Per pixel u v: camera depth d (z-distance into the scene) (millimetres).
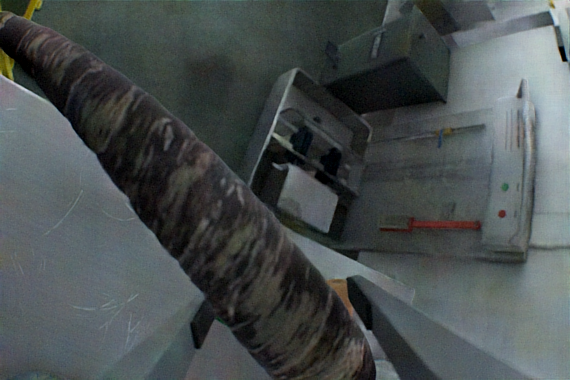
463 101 1400
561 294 789
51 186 329
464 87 1423
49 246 324
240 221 100
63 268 332
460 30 1439
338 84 1611
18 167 305
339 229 1584
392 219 1310
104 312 356
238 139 1462
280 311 100
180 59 1312
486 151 1165
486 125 1203
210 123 1388
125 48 1175
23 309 297
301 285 105
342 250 1599
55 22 998
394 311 86
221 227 98
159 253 403
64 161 338
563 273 811
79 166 349
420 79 1349
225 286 99
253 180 1298
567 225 857
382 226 1342
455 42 1566
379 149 1621
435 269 1199
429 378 54
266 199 1393
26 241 307
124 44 1171
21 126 306
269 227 106
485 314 971
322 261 555
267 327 100
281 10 1625
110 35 1136
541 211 953
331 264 566
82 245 347
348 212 1587
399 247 1307
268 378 485
